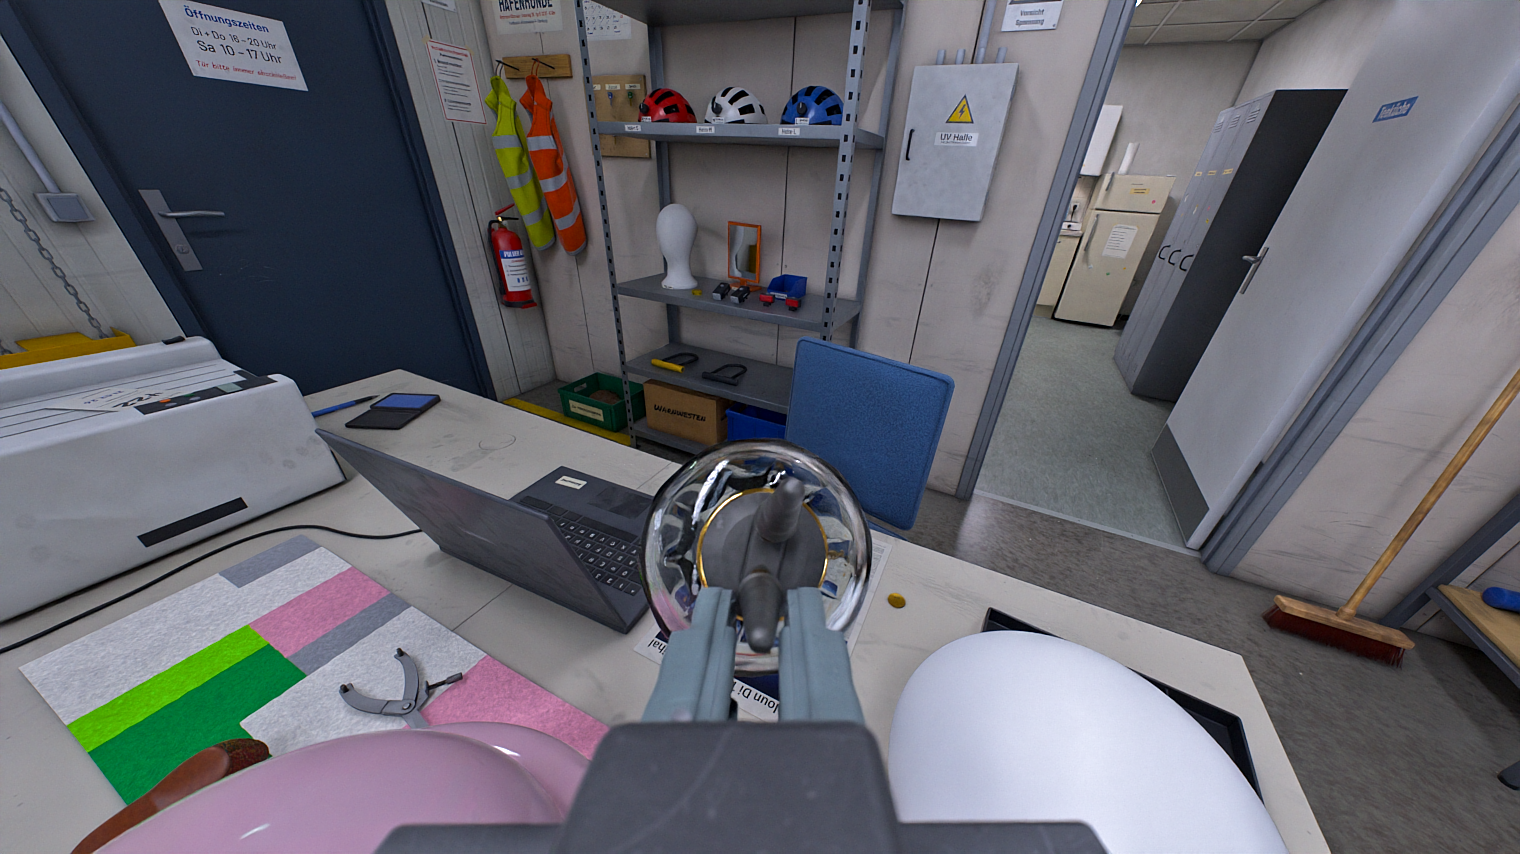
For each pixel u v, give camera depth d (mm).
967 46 1435
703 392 2112
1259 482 1627
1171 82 4327
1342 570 1601
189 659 511
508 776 194
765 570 160
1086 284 4777
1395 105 1470
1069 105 1392
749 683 522
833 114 1558
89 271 1385
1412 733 1275
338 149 1843
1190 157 4486
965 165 1481
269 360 1823
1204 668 570
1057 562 1788
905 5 1428
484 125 2255
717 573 164
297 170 1756
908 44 1495
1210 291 2910
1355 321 1404
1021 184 1525
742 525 168
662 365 2089
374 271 2052
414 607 587
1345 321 1414
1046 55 1366
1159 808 231
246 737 447
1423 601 1494
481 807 171
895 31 1478
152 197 1477
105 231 1392
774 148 1816
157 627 542
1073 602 650
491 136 2295
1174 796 236
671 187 2082
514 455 899
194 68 1488
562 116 2168
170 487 616
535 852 58
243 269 1698
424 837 60
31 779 412
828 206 1822
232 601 578
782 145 1762
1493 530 1349
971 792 254
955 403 1942
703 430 2152
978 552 1814
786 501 123
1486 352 1244
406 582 621
